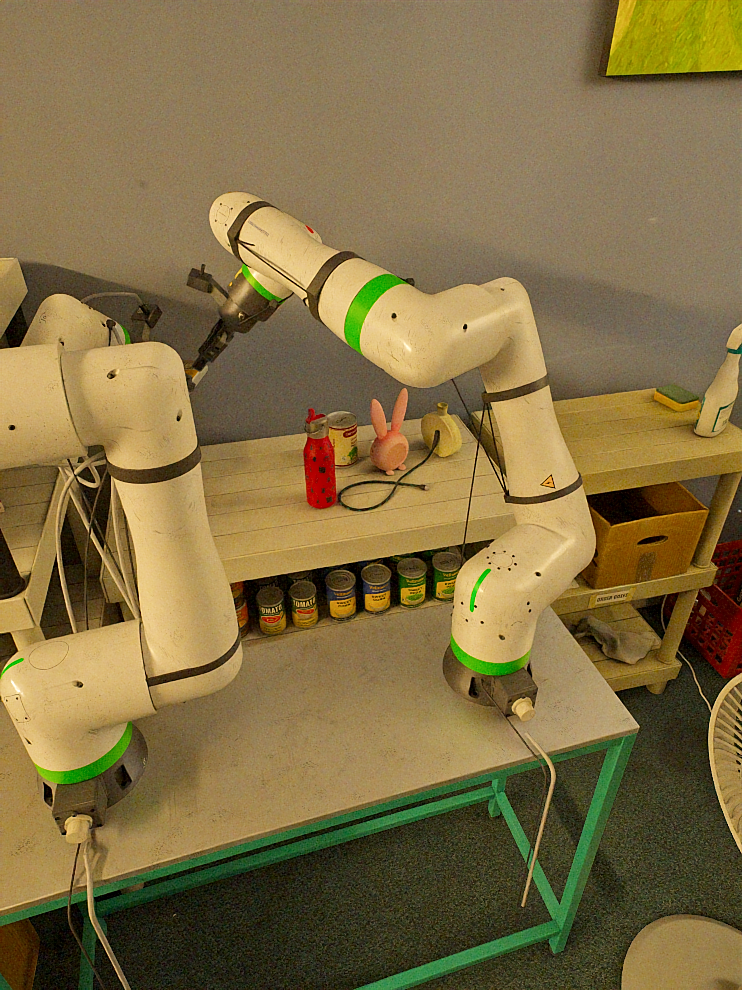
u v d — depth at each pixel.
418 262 1.533
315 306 0.997
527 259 1.593
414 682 1.137
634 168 1.535
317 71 1.281
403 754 1.023
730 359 1.557
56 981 1.500
